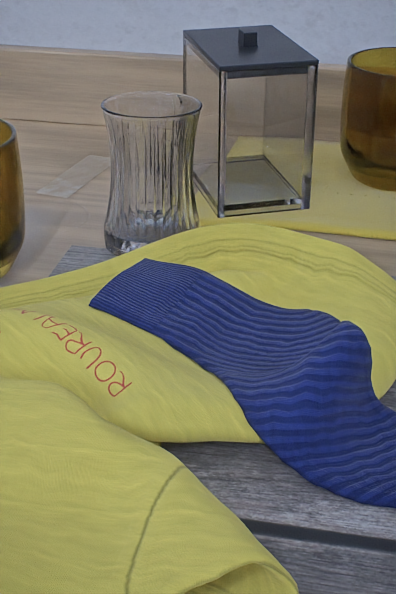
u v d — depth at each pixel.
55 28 0.831
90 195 0.716
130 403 0.440
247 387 0.457
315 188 0.721
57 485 0.408
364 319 0.509
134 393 0.446
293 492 0.430
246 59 0.641
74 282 0.580
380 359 0.487
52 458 0.411
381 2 0.768
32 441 0.417
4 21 0.837
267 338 0.525
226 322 0.535
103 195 0.716
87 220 0.679
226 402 0.452
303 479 0.438
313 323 0.522
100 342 0.471
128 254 0.587
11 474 0.416
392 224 0.666
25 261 0.625
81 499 0.403
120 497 0.398
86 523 0.396
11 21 0.836
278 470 0.443
